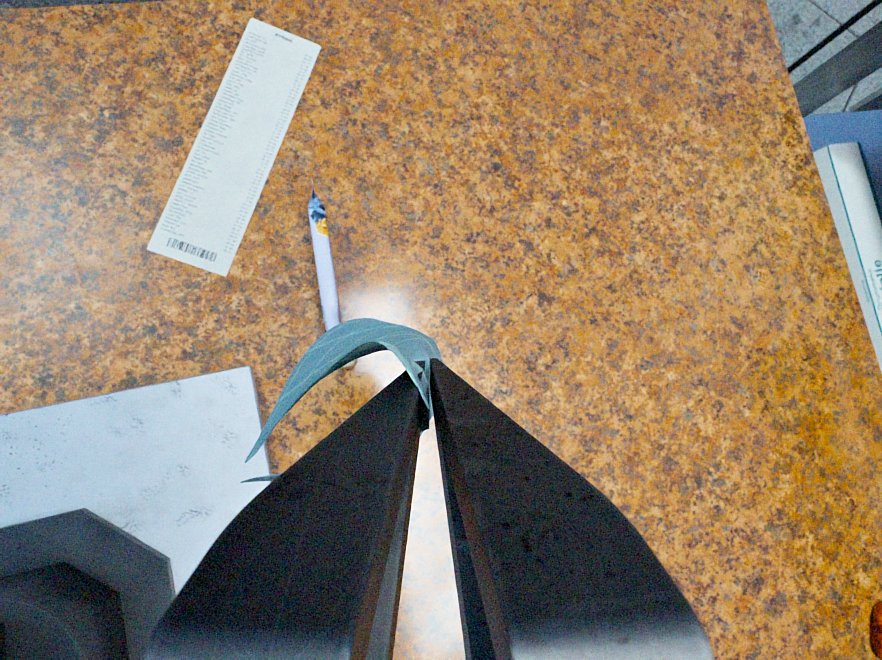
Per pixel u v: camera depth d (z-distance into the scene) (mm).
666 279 617
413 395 102
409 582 515
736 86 677
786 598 586
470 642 84
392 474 77
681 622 53
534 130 614
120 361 497
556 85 628
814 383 633
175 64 548
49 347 488
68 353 490
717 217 643
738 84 678
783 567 590
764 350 627
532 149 610
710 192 646
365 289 550
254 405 499
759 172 664
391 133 581
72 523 450
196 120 543
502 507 70
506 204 594
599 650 51
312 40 580
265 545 62
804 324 643
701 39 678
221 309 520
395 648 504
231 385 498
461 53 611
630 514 567
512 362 568
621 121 638
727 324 623
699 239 633
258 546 62
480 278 575
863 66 716
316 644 51
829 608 593
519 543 63
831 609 594
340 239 553
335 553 62
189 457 483
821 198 675
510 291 579
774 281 644
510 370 566
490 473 77
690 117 657
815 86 783
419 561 520
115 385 493
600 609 54
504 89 615
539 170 607
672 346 606
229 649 50
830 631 589
